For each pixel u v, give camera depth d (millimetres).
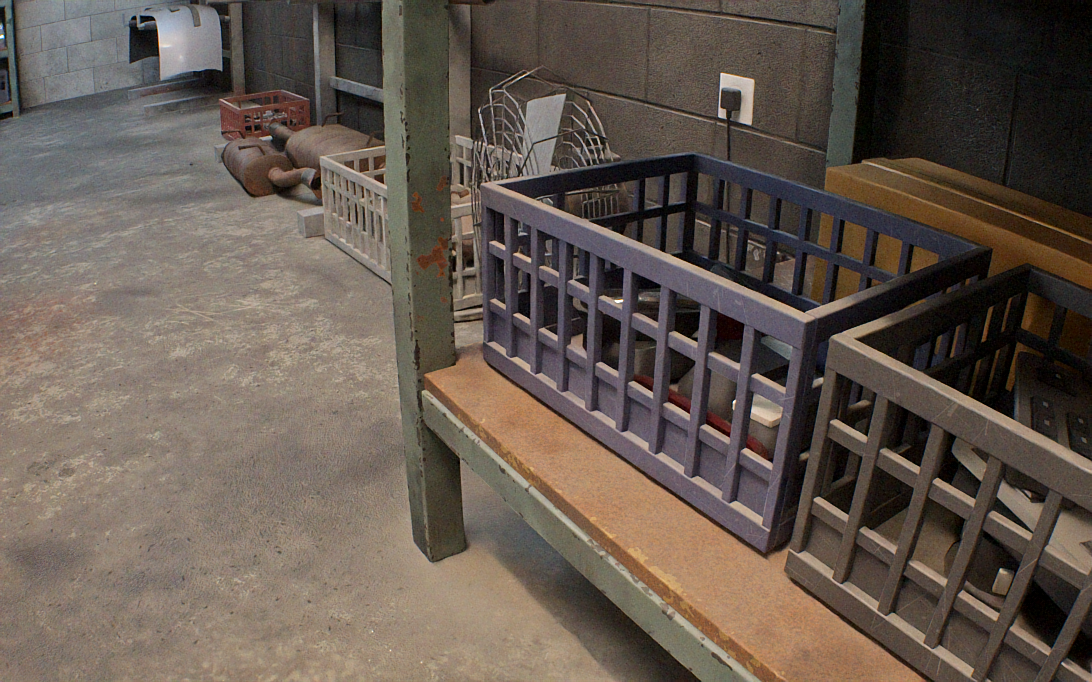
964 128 1065
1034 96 953
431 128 779
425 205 807
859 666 504
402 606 913
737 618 554
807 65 1278
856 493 513
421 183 796
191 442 1204
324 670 812
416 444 920
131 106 4453
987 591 529
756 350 577
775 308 545
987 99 1019
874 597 523
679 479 671
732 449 613
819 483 549
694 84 1512
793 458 580
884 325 523
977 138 1051
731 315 580
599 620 902
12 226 2272
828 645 524
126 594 884
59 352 1467
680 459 678
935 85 1086
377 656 838
